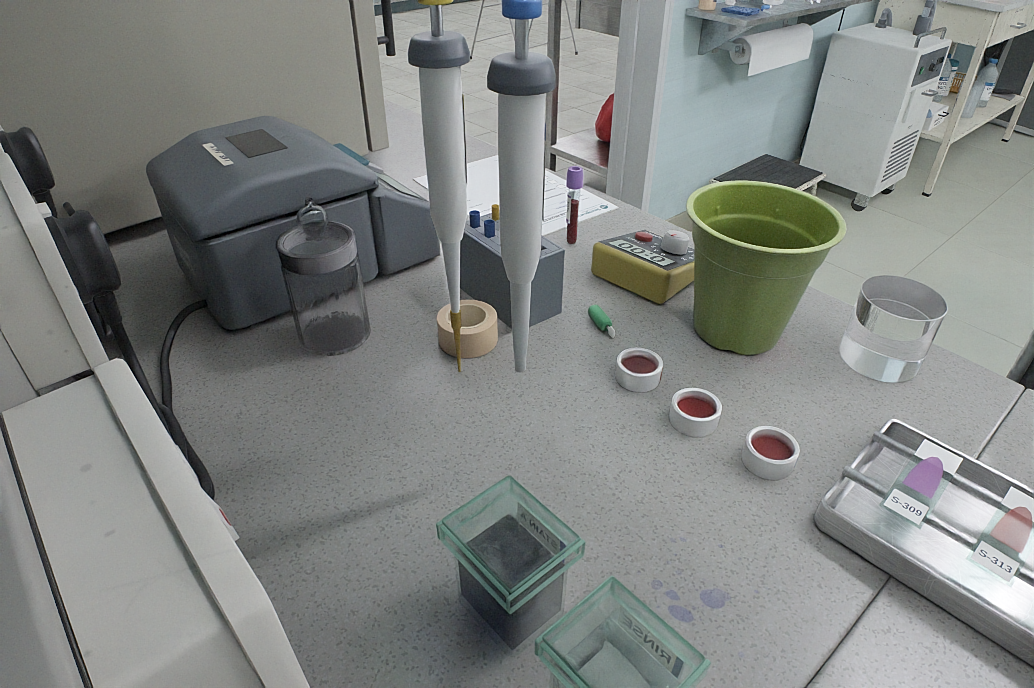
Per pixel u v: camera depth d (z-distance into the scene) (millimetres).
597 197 763
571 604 357
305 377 508
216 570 141
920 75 2351
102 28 570
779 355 532
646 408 482
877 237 2512
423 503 412
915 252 2422
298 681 157
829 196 2803
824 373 514
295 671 155
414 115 997
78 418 180
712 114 2271
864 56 2394
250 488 420
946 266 2342
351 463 438
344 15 715
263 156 526
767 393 495
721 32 1961
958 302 2153
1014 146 3365
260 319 552
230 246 504
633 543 389
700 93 2166
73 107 584
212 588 137
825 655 333
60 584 139
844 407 483
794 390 498
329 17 705
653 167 2171
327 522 399
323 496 415
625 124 2121
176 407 480
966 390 498
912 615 349
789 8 1960
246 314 541
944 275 2291
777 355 532
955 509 402
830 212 496
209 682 139
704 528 397
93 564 143
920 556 375
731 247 462
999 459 441
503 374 512
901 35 2440
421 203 600
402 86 4036
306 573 371
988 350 1944
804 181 2372
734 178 2383
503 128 294
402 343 543
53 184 449
